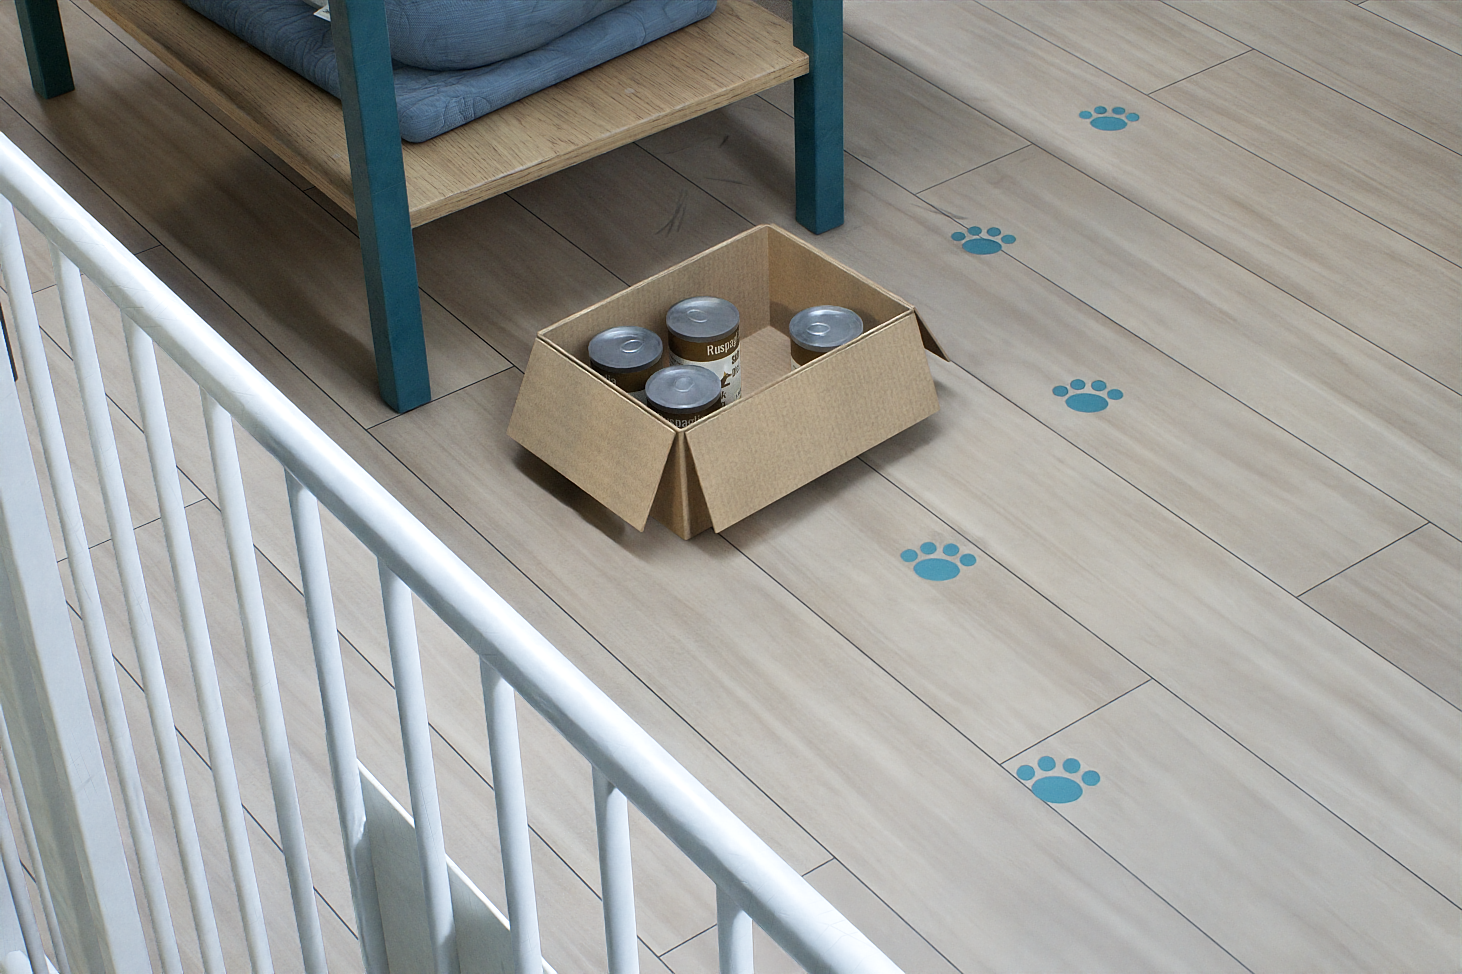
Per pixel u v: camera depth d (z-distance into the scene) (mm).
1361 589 2495
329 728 1195
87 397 1307
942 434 2706
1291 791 2288
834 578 2531
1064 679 2409
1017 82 3270
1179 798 2285
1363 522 2574
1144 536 2567
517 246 3010
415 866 1227
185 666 2460
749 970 938
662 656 2451
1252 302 2877
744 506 2553
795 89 2926
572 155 2746
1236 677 2404
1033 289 2909
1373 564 2523
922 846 2249
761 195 3080
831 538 2579
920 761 2331
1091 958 2145
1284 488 2619
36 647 1565
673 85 2836
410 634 1083
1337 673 2404
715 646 2459
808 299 2784
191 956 2176
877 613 2489
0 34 3449
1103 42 3343
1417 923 2164
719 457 2529
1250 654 2428
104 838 1667
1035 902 2195
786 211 3051
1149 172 3094
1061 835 2255
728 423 2531
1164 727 2355
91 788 1641
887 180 3098
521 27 2750
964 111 3218
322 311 2918
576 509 2627
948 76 3287
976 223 3019
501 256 2994
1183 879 2210
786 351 2820
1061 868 2224
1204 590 2501
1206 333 2833
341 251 3013
